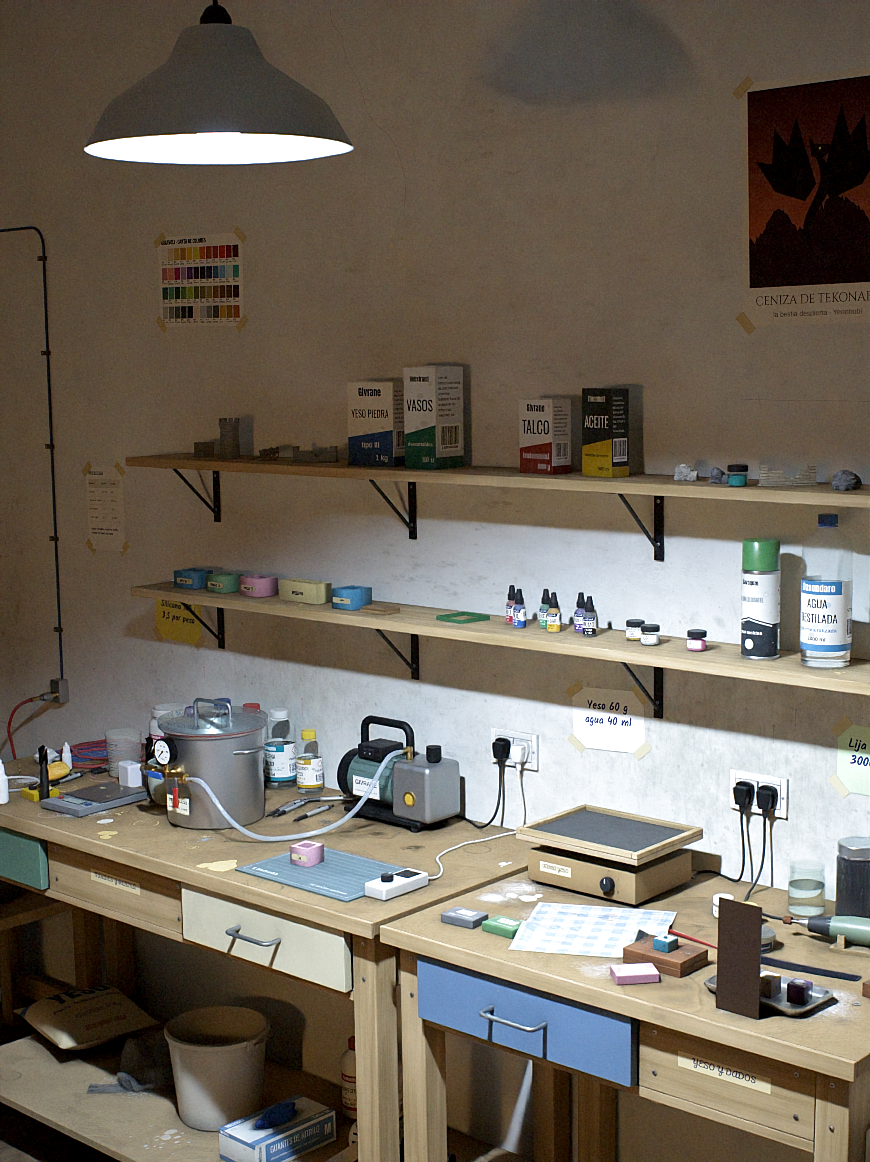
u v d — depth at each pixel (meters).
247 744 3.528
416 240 3.498
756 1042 2.433
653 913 2.959
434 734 3.621
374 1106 3.024
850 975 2.648
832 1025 2.461
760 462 3.020
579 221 3.221
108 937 4.362
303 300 3.736
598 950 2.783
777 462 2.997
